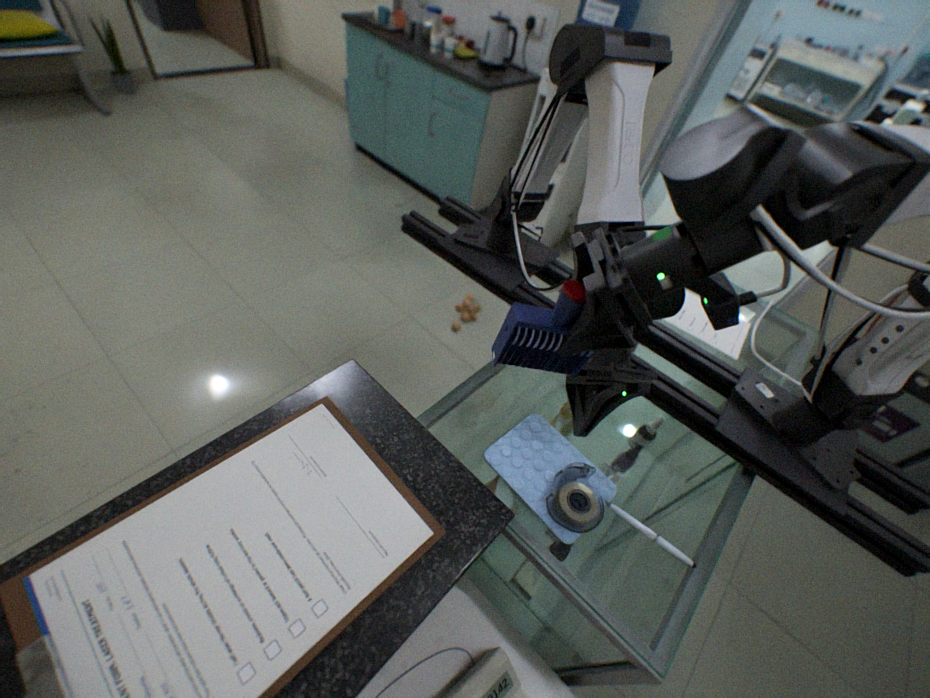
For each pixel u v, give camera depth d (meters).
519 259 0.736
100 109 2.968
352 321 2.075
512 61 2.457
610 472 1.103
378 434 0.497
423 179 2.821
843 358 0.539
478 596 0.689
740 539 1.650
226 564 0.382
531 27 2.233
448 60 2.286
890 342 0.480
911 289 0.454
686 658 1.352
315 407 0.502
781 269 3.099
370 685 0.594
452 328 2.154
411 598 0.392
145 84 3.405
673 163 0.302
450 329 2.147
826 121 5.741
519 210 0.747
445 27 2.479
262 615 0.362
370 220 2.664
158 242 2.220
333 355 1.919
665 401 0.706
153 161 2.705
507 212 0.742
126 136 2.848
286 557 0.393
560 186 2.283
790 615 1.491
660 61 0.461
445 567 0.414
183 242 2.253
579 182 2.428
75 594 0.351
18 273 1.936
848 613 1.529
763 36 5.753
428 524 0.435
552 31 2.226
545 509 0.563
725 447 0.667
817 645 1.440
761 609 1.489
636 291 0.366
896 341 0.474
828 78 5.530
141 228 2.270
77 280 1.964
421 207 2.861
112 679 0.321
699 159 0.288
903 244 1.718
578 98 0.552
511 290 0.800
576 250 0.390
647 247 0.360
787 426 0.639
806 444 0.630
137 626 0.344
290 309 2.061
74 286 1.938
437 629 0.650
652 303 0.446
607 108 0.475
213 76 3.722
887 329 0.482
